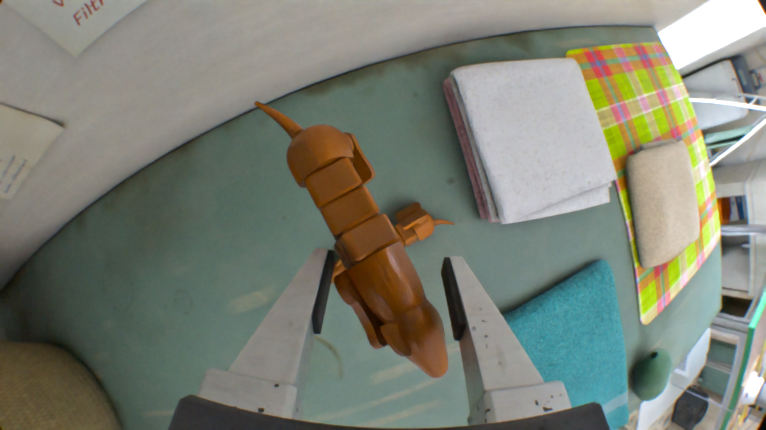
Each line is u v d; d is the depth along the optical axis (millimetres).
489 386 61
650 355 248
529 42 275
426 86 267
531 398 56
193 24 126
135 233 249
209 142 256
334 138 103
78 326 239
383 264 94
